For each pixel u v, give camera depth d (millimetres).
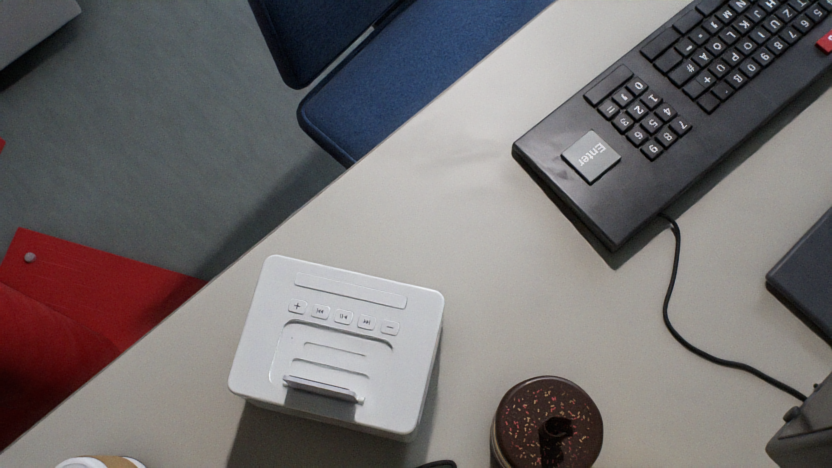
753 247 783
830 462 554
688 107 803
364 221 795
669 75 812
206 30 1705
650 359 752
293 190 1598
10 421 1461
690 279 774
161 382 751
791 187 800
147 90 1665
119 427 740
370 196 802
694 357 752
